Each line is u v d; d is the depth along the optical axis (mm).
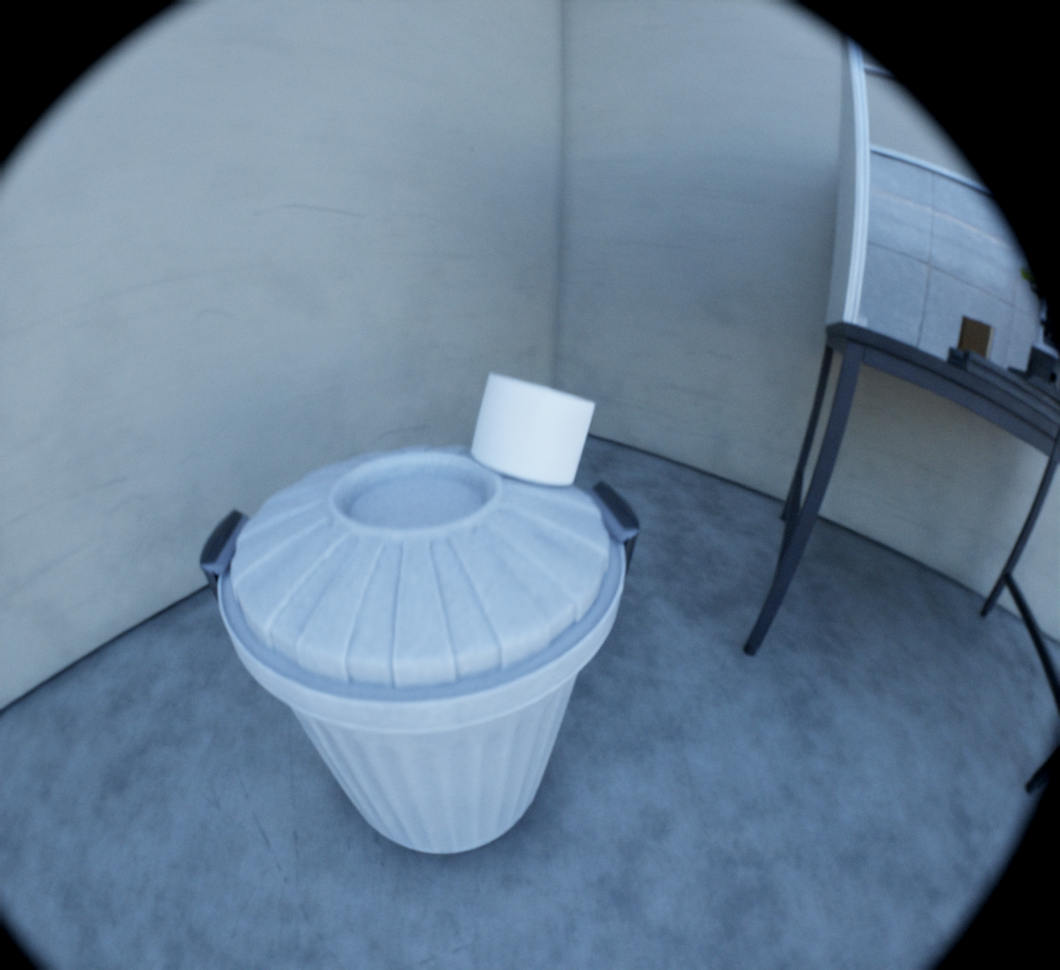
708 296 1575
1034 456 735
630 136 1394
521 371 2068
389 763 388
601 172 1579
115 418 808
